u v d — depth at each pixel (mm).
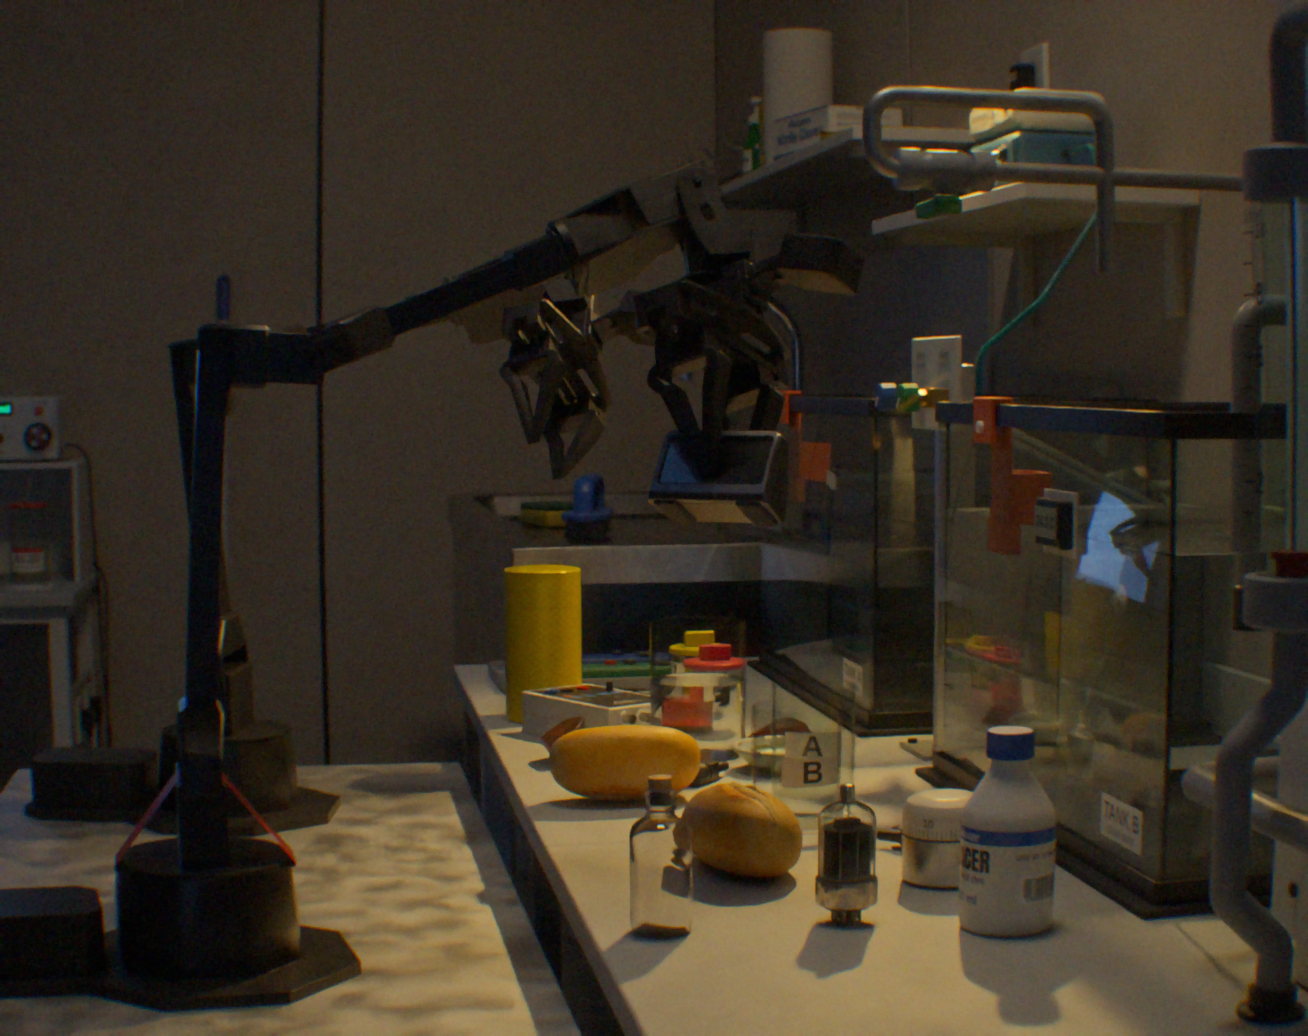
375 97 4293
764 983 1181
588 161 4378
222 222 4256
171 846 1425
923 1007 1127
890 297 3110
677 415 1371
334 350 1354
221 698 1876
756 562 2627
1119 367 2237
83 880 1646
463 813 1942
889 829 1593
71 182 4196
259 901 1360
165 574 4283
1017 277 2515
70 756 1915
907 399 1843
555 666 2088
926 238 2474
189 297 4255
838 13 3394
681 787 1705
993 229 2397
